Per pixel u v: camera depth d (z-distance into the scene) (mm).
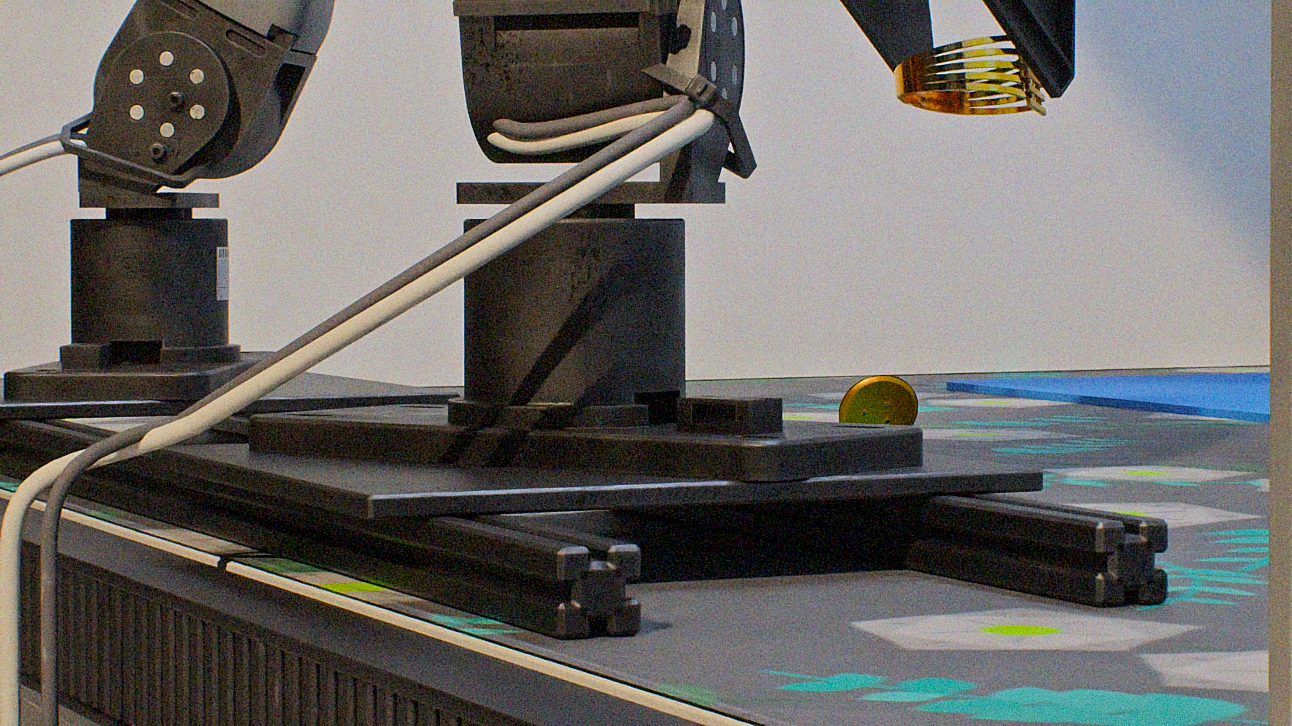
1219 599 797
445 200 1779
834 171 1878
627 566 727
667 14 882
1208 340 1987
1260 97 1997
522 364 883
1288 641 455
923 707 623
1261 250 2001
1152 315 1970
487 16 896
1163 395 1614
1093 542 779
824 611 774
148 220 1261
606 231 880
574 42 893
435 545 789
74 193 1694
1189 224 1979
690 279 1842
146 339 1262
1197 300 1983
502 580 760
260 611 802
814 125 1871
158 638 858
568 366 880
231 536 937
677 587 825
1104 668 676
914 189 1900
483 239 844
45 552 854
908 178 1898
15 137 1681
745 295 1857
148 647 869
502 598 750
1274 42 455
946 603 790
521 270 882
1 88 1677
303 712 749
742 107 1852
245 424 1377
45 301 1690
